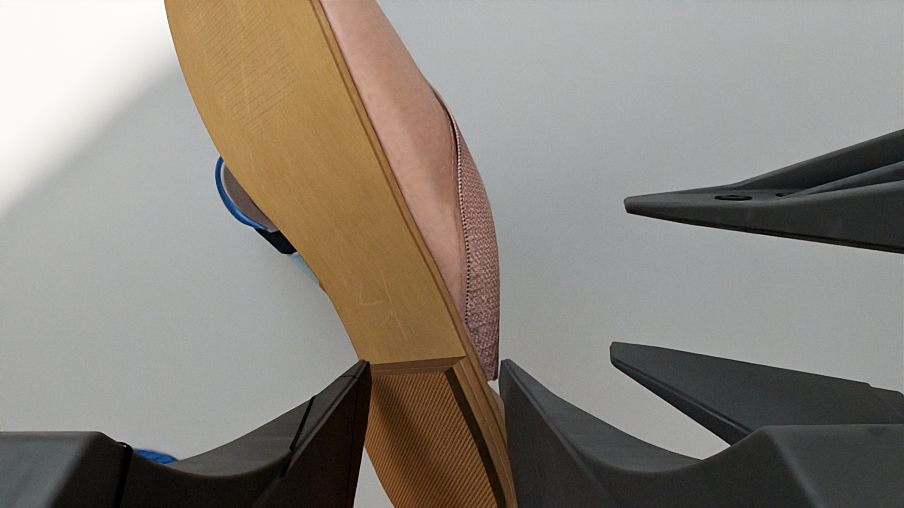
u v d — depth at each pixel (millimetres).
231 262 318
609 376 341
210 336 329
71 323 325
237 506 57
